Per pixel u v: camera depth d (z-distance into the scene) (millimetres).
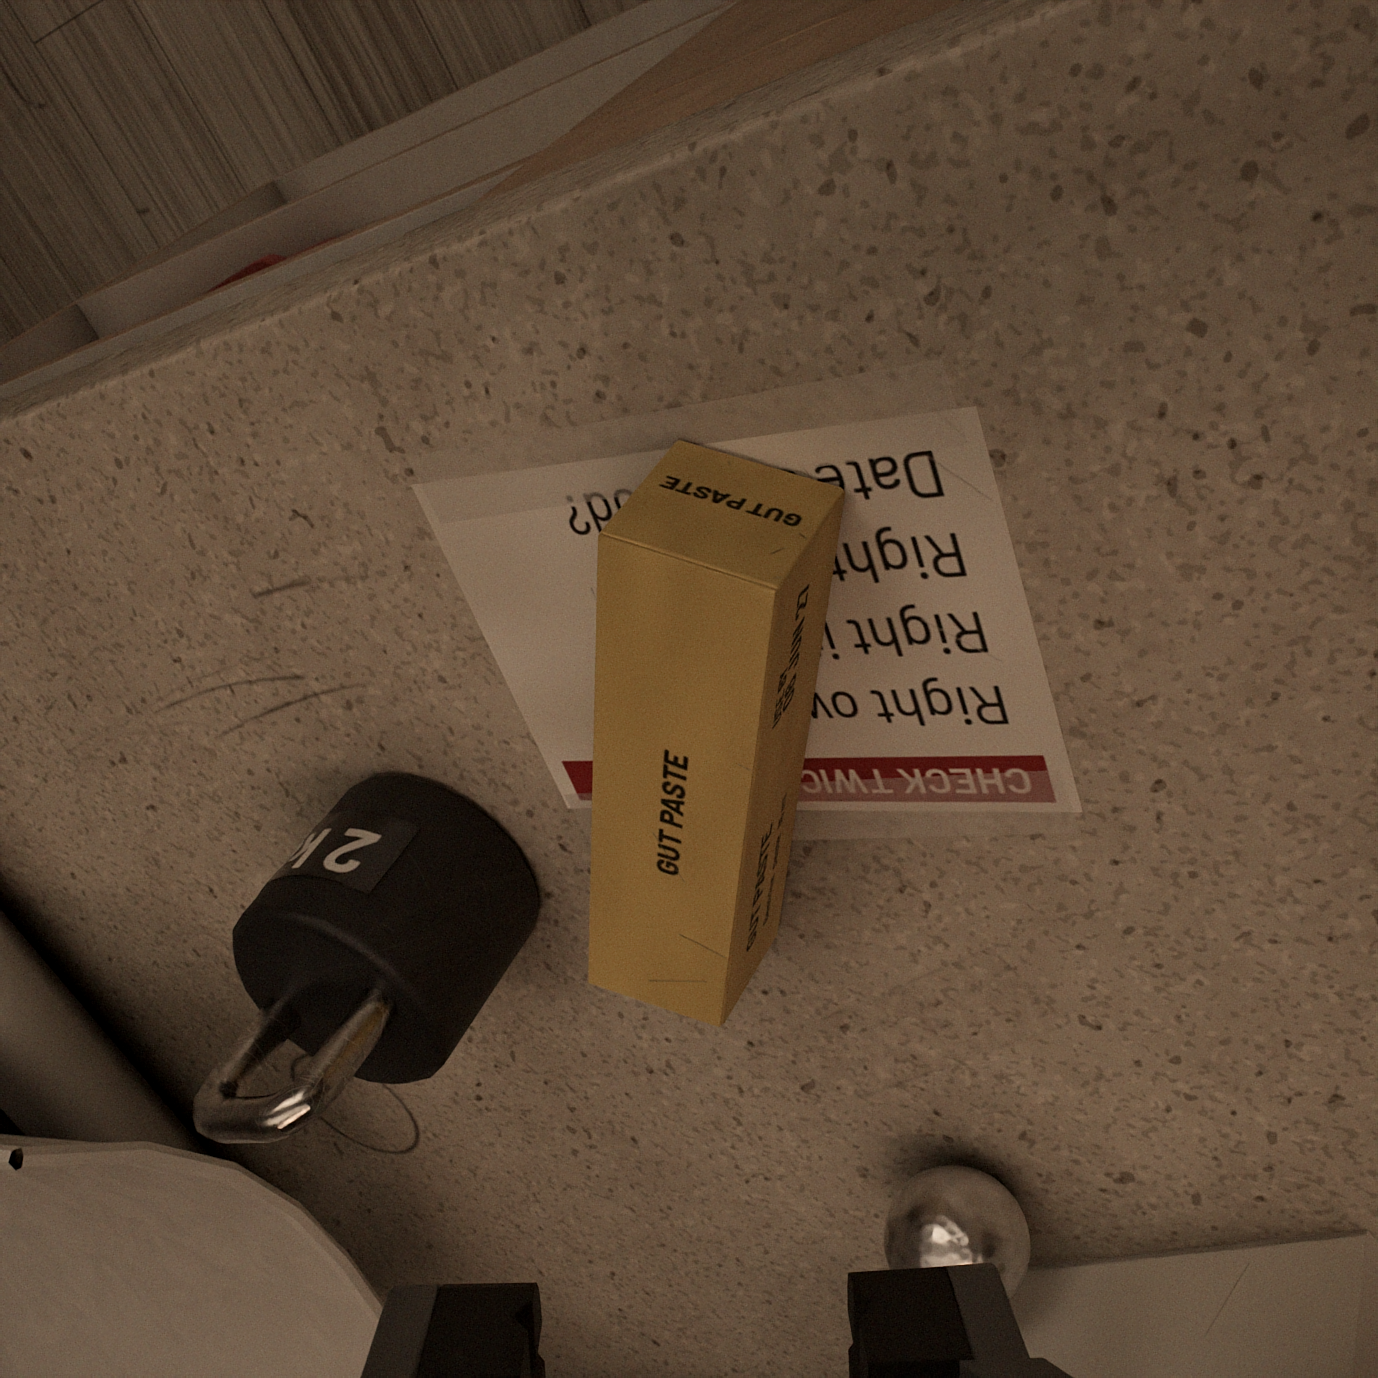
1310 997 358
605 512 355
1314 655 302
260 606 431
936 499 316
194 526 421
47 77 1535
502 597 387
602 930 388
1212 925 357
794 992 439
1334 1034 363
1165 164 257
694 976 386
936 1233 427
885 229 285
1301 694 309
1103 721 334
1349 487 278
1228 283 265
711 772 335
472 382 349
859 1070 449
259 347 369
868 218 285
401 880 419
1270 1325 398
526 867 450
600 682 332
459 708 422
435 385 354
